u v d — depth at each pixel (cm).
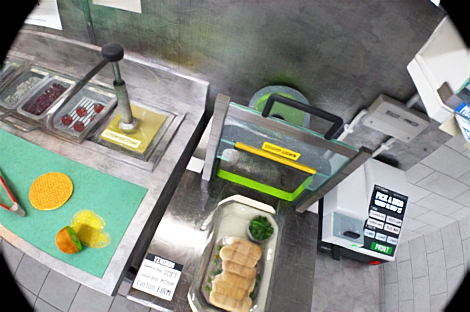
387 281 111.0
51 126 30.7
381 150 64.2
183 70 62.1
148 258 43.5
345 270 64.1
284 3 42.8
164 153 58.0
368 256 61.0
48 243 40.0
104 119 59.0
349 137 65.7
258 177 60.4
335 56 48.6
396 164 68.8
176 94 67.5
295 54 50.8
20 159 47.6
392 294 104.0
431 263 89.2
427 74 20.7
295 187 61.2
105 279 39.5
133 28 55.0
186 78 61.9
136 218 47.4
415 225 94.8
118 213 47.0
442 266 82.7
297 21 44.9
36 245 39.1
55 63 67.7
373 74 49.1
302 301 45.2
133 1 48.9
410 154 64.0
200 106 68.9
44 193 44.7
